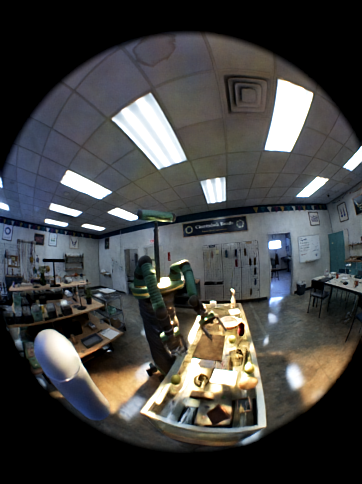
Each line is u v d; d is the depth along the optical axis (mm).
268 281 3116
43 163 587
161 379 763
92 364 803
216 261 3585
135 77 307
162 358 842
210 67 272
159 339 864
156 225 1138
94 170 1381
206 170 1886
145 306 956
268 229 3258
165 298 1032
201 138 1200
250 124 870
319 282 1305
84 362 699
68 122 390
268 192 2510
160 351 850
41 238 2391
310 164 1100
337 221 1806
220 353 575
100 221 3793
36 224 2096
